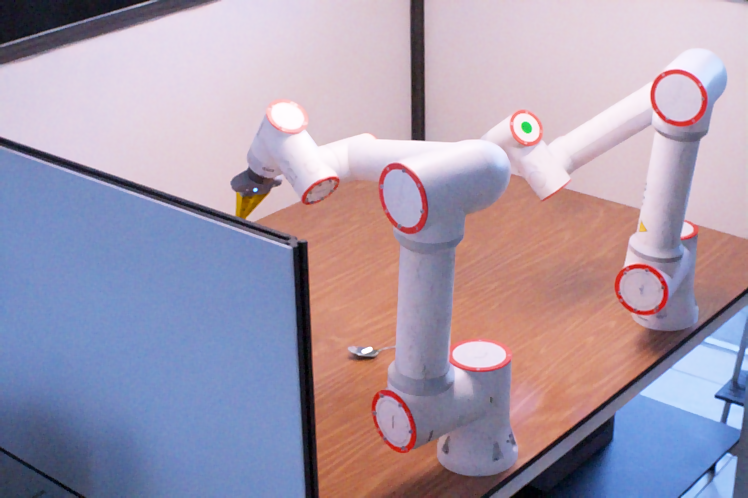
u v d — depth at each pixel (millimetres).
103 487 2375
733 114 3312
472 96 3823
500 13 3664
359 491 2444
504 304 3102
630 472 3428
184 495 2213
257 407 2005
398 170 2157
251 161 2605
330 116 3678
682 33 3328
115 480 2339
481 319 3038
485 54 3744
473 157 2196
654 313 2821
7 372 2460
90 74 2998
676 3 3309
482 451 2469
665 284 2784
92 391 2287
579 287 3174
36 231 2234
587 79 3557
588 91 3568
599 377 2796
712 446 3525
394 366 2354
